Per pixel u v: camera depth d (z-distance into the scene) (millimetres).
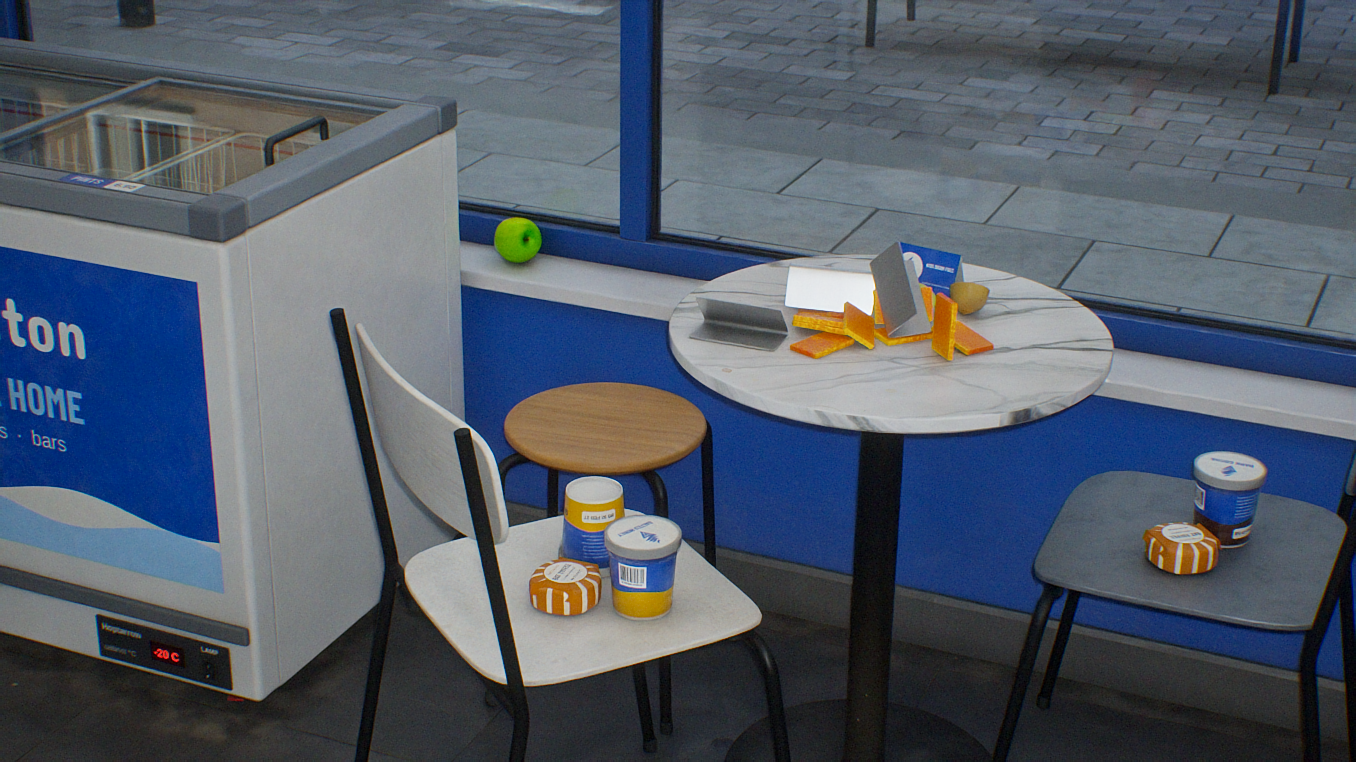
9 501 3117
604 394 3202
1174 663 3200
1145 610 3200
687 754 3070
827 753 3018
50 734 3093
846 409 2458
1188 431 3062
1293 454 3008
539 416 3119
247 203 2803
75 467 3032
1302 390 3017
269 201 2847
